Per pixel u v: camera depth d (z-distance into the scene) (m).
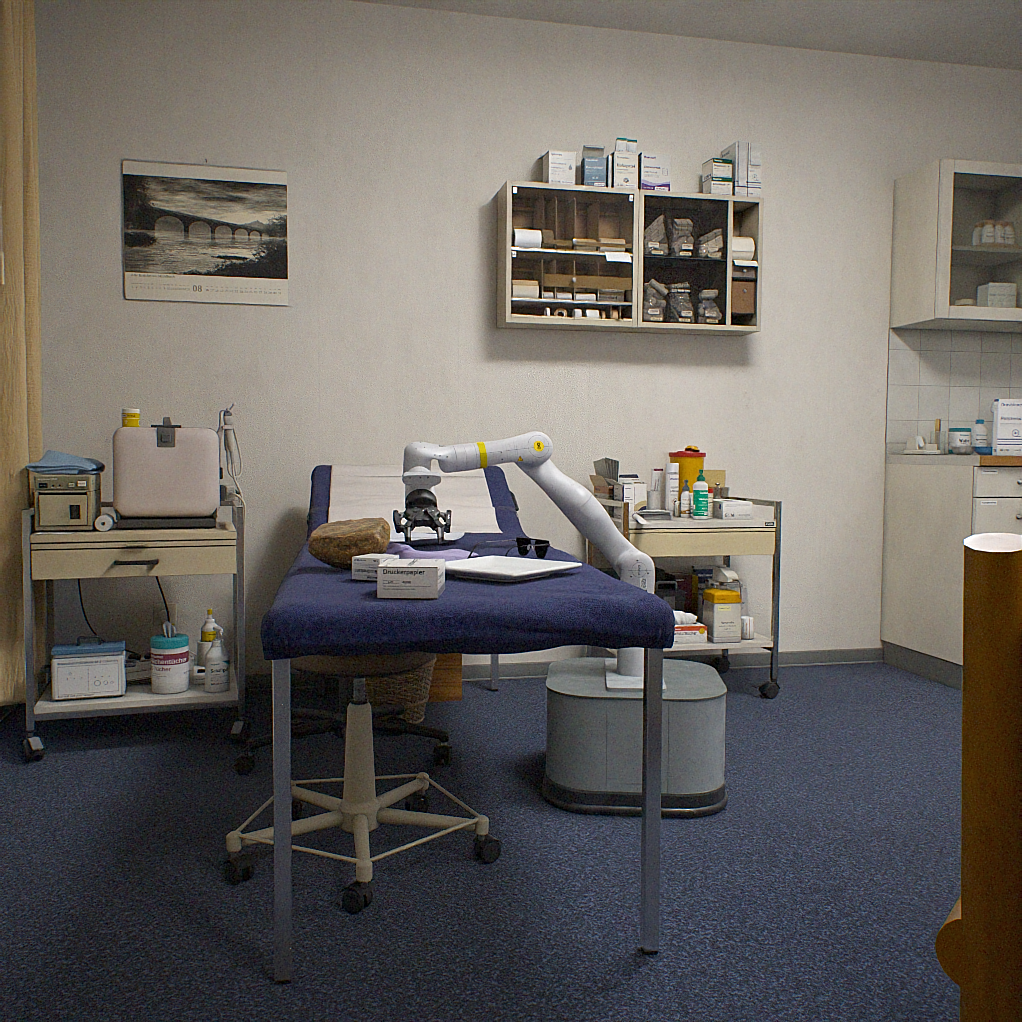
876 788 2.635
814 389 4.106
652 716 1.722
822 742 3.052
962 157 4.192
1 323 2.875
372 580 1.881
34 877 2.059
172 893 1.986
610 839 2.273
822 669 4.090
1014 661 0.433
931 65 4.134
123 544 2.874
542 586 1.843
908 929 1.855
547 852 2.197
